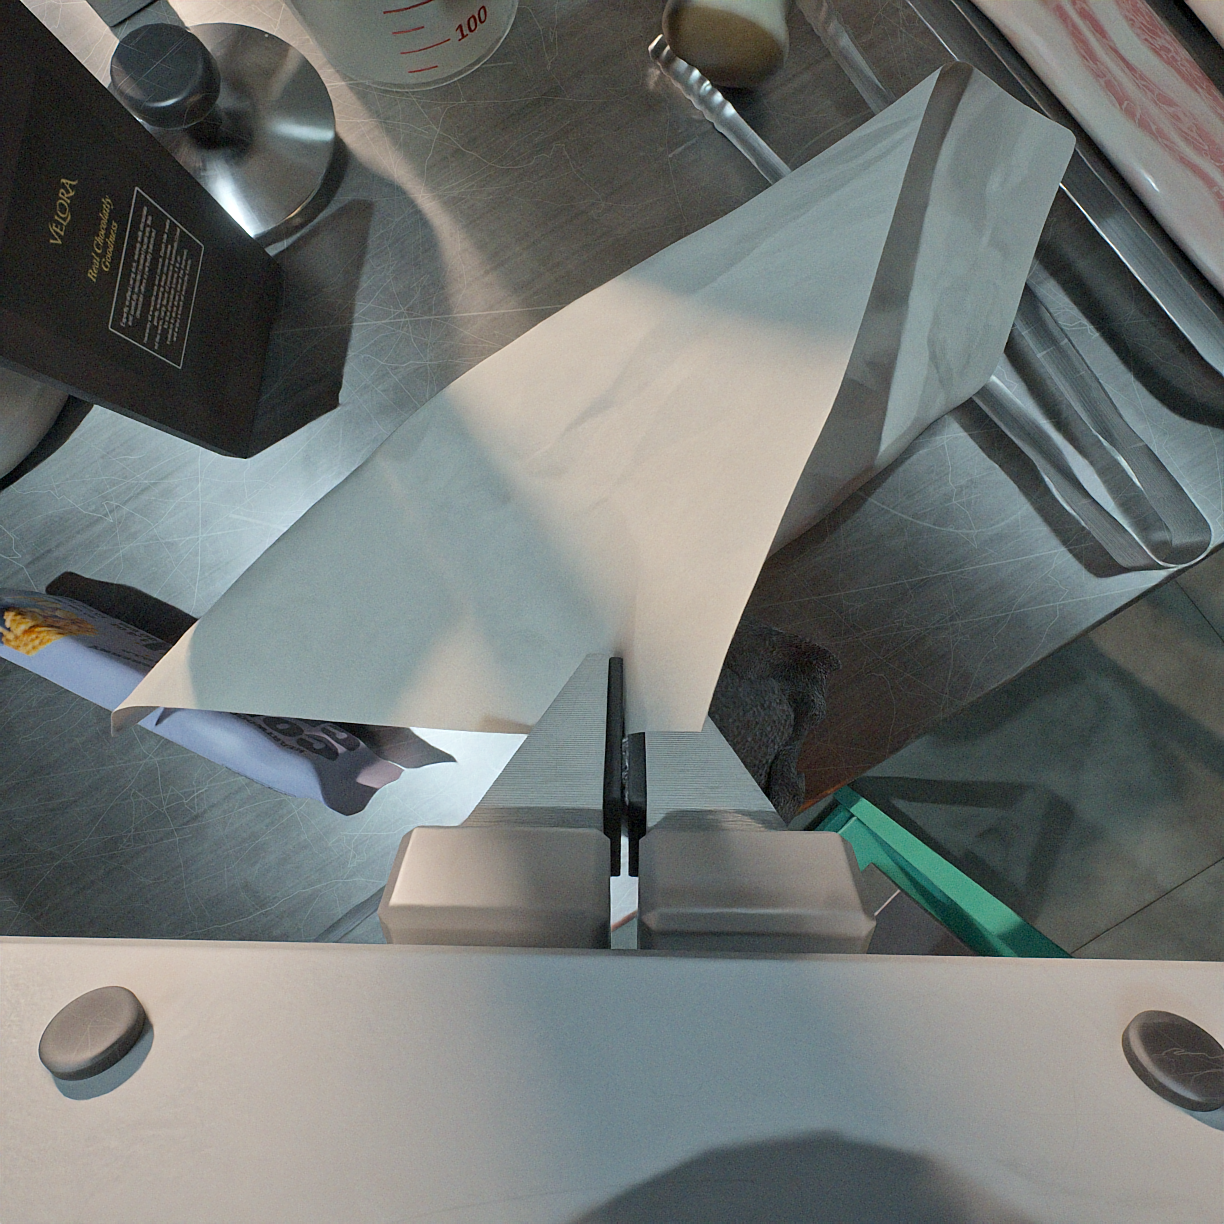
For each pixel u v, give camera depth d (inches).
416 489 6.55
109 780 10.90
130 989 2.18
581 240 10.99
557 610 5.23
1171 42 10.30
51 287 7.09
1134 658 43.47
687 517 4.20
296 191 10.71
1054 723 43.48
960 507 10.65
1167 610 43.52
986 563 10.60
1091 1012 2.09
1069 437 10.63
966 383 9.83
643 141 11.01
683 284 5.87
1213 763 43.08
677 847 2.86
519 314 10.97
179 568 11.00
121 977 2.21
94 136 7.30
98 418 11.13
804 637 10.65
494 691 5.41
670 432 4.87
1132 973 2.18
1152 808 43.10
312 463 10.99
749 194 10.93
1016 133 8.80
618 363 5.80
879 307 9.01
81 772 10.92
